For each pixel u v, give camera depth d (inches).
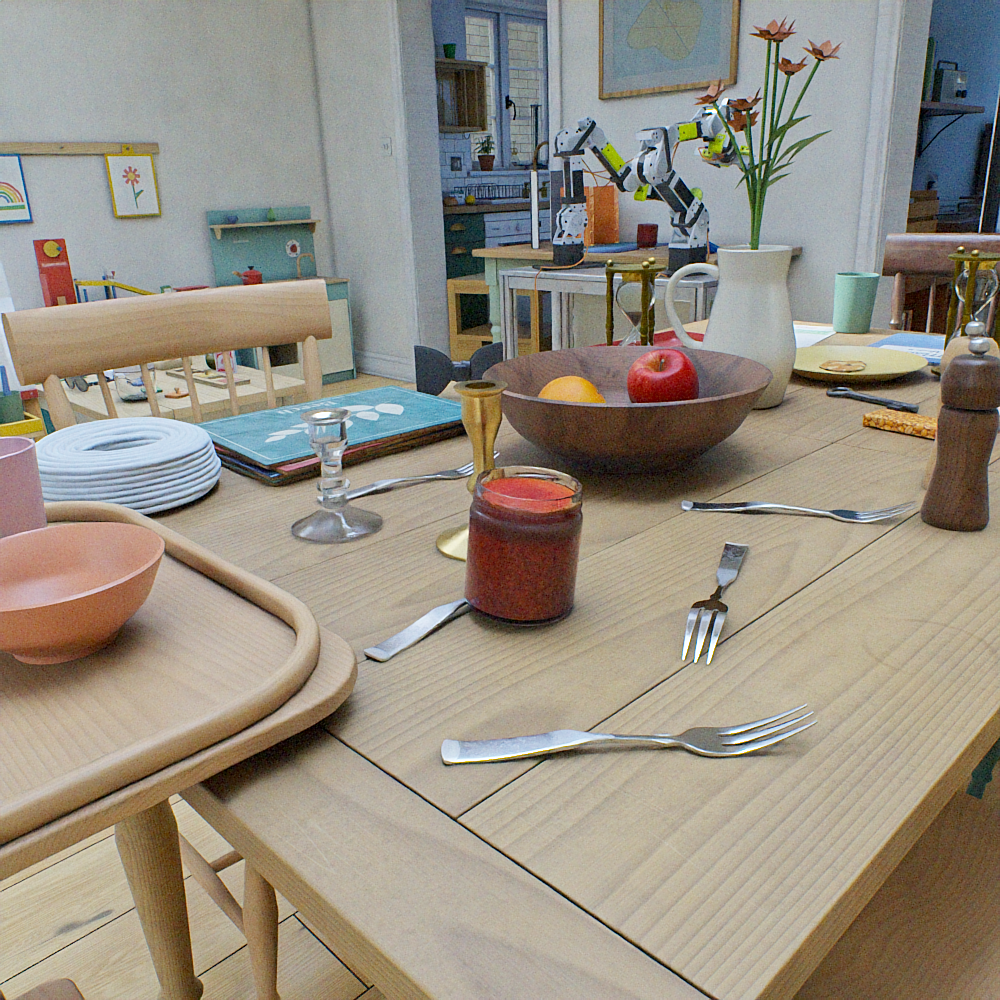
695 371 36.87
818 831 15.48
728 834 15.48
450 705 19.61
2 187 153.16
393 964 13.21
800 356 52.66
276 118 186.54
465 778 17.18
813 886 14.29
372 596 24.96
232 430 39.26
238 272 175.12
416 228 181.67
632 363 40.29
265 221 187.96
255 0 177.99
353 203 193.09
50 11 153.38
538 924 13.74
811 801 16.22
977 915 28.77
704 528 28.95
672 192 95.50
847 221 118.55
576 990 12.60
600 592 24.72
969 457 27.34
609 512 30.63
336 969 48.72
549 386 35.14
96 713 17.73
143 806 15.58
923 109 149.46
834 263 121.28
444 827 15.89
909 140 115.77
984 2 176.12
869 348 52.80
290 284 51.25
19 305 159.98
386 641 22.26
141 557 21.63
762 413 42.61
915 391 45.79
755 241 42.07
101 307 45.02
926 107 146.90
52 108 156.83
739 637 22.06
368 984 47.73
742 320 41.77
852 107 114.32
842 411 42.46
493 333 142.13
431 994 12.65
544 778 17.10
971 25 174.18
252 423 40.32
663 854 15.08
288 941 50.65
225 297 49.37
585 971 12.90
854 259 119.21
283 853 15.40
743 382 36.28
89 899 54.18
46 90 155.57
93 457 31.06
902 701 19.17
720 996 12.43
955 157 182.73
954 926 28.34
